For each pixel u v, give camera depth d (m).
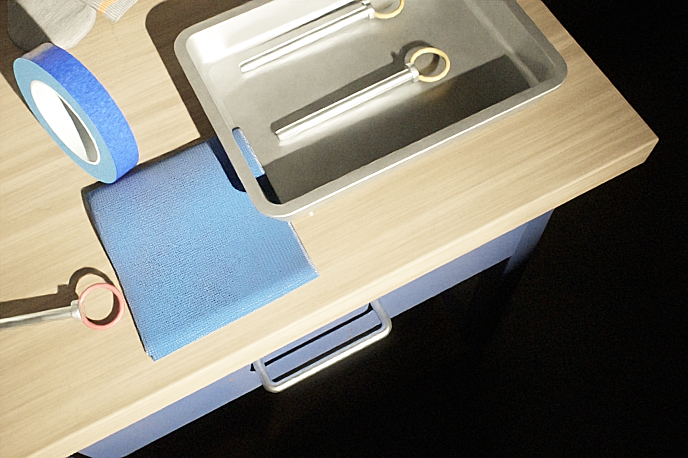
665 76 1.717
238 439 1.168
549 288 1.493
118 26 0.696
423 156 0.608
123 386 0.540
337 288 0.568
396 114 0.634
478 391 1.405
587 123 0.627
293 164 0.615
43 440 0.525
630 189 1.587
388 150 0.618
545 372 1.416
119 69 0.673
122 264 0.576
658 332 1.443
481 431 1.371
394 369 1.209
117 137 0.544
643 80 1.714
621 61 1.741
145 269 0.576
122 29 0.694
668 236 1.534
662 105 1.681
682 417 1.368
